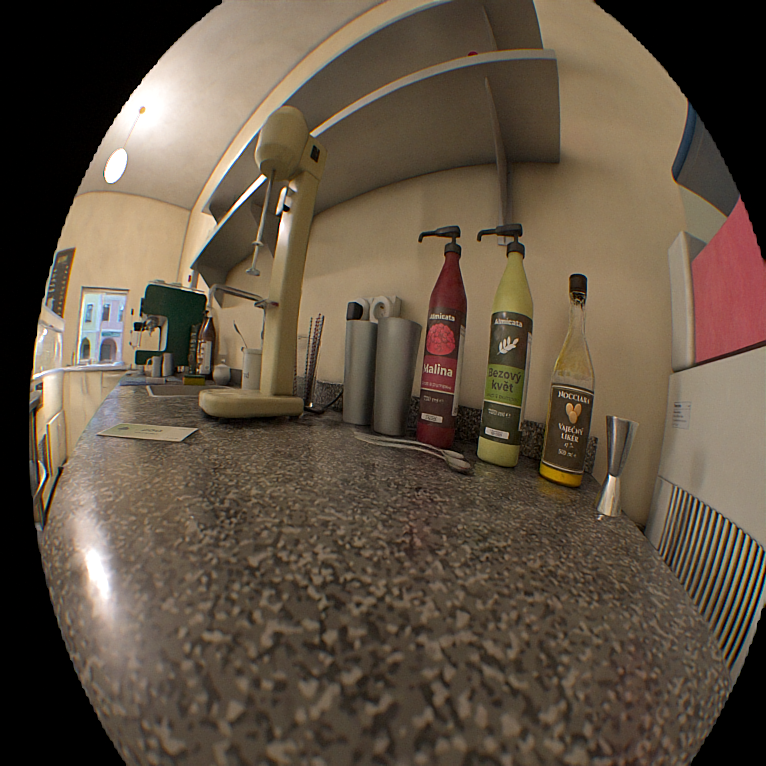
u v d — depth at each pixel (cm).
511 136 37.6
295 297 44.9
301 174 39.2
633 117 24.8
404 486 23.8
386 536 15.2
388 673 7.0
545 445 34.0
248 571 9.5
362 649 7.7
